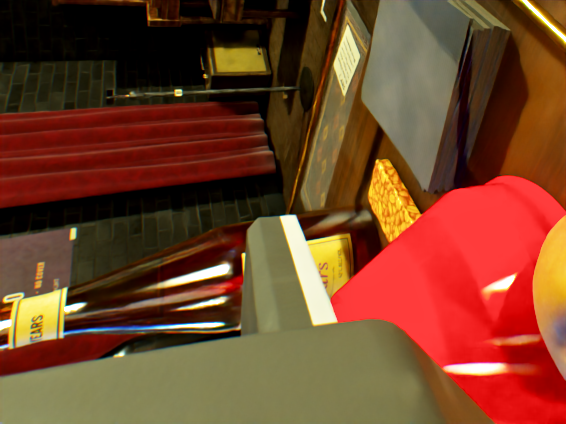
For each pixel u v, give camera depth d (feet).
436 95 1.196
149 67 14.285
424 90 1.243
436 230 0.955
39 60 13.430
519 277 0.871
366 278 0.909
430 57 1.221
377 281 0.894
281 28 12.322
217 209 11.266
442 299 0.859
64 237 9.967
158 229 10.561
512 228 0.922
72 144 11.055
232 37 13.167
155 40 14.316
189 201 11.248
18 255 9.525
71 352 8.044
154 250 10.197
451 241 0.924
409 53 1.309
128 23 13.782
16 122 10.985
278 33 12.538
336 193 1.972
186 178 10.980
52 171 10.434
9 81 12.664
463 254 0.901
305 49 10.771
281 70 12.272
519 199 0.998
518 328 0.843
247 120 12.743
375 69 1.476
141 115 12.030
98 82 13.355
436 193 1.368
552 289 0.646
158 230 10.544
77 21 13.264
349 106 8.700
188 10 14.223
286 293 0.245
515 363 0.836
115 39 13.877
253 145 12.240
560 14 0.997
